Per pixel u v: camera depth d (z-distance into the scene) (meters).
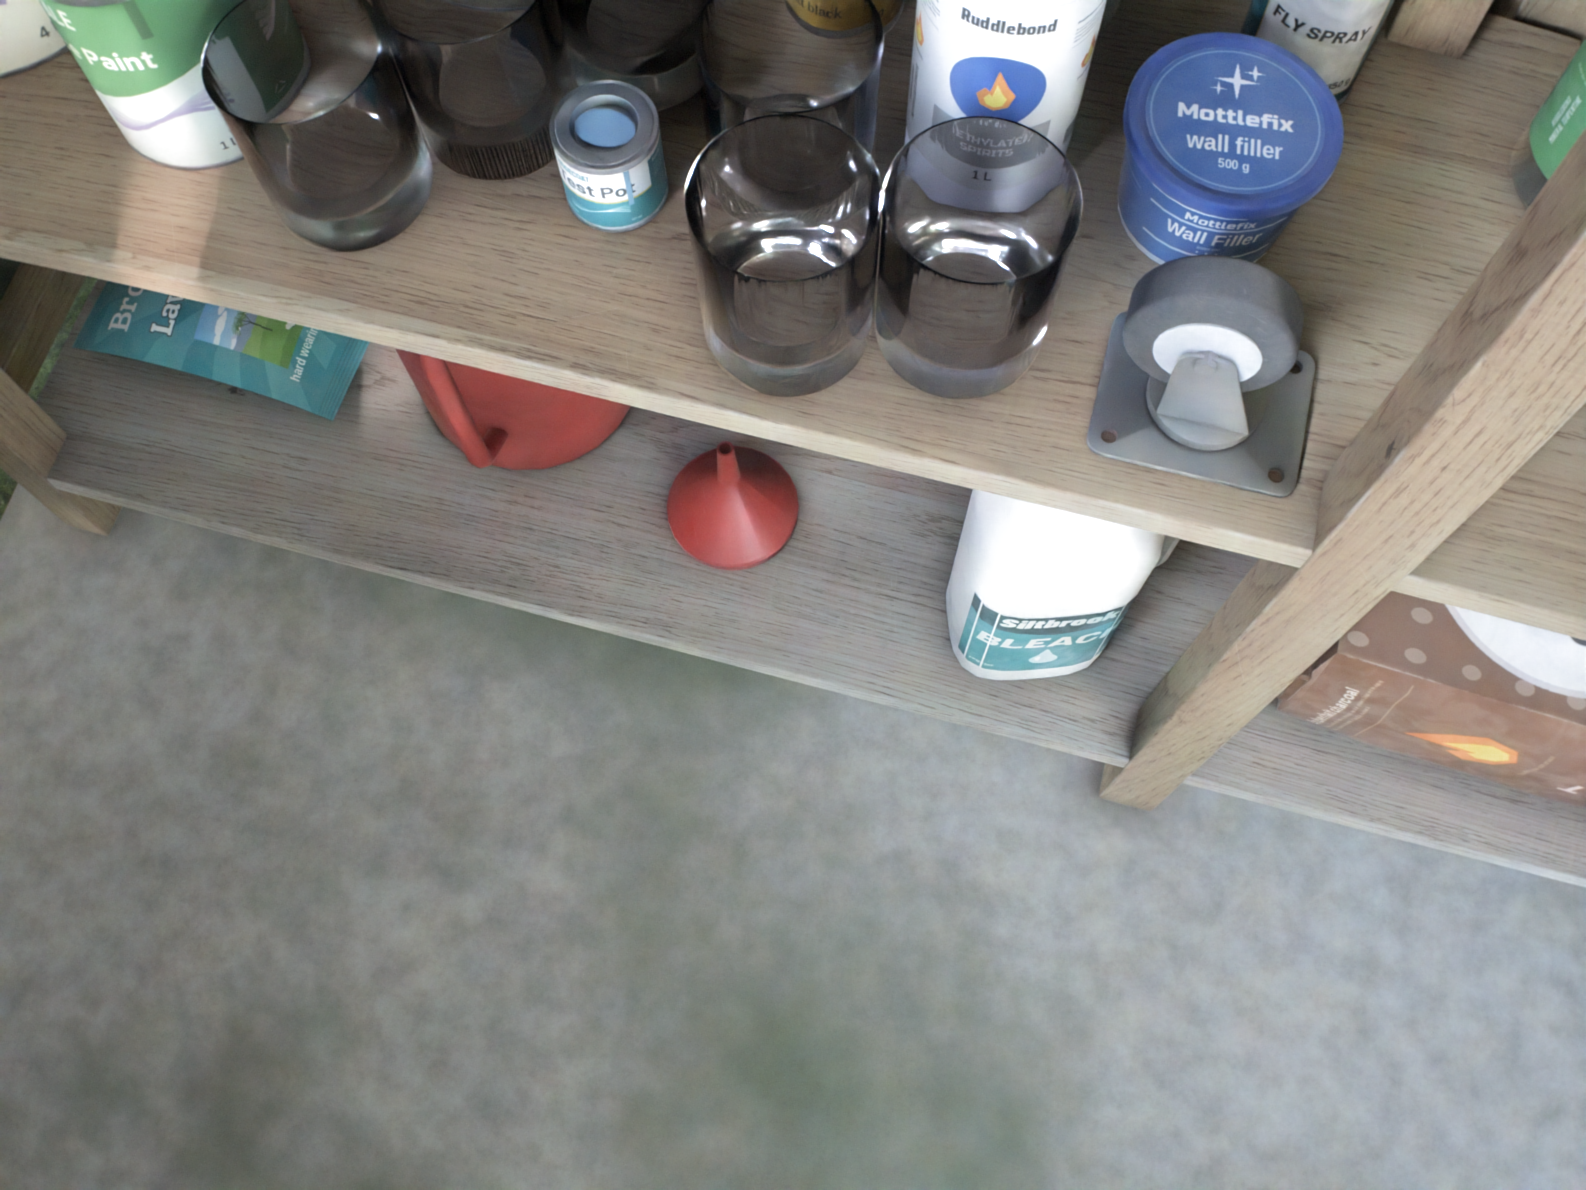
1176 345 0.613
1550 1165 1.037
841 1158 1.050
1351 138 0.730
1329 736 1.034
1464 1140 1.046
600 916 1.111
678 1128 1.058
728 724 1.162
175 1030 1.085
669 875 1.121
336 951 1.105
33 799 1.148
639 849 1.129
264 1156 1.054
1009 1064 1.071
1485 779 1.015
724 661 1.073
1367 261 0.705
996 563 0.861
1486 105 0.738
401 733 1.163
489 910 1.114
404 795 1.146
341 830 1.137
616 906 1.114
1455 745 0.951
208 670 1.183
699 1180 1.046
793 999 1.088
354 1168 1.051
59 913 1.116
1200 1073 1.067
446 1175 1.049
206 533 1.226
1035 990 1.089
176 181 0.730
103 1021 1.087
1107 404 0.676
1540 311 0.449
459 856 1.129
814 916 1.109
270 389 1.110
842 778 1.146
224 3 0.650
